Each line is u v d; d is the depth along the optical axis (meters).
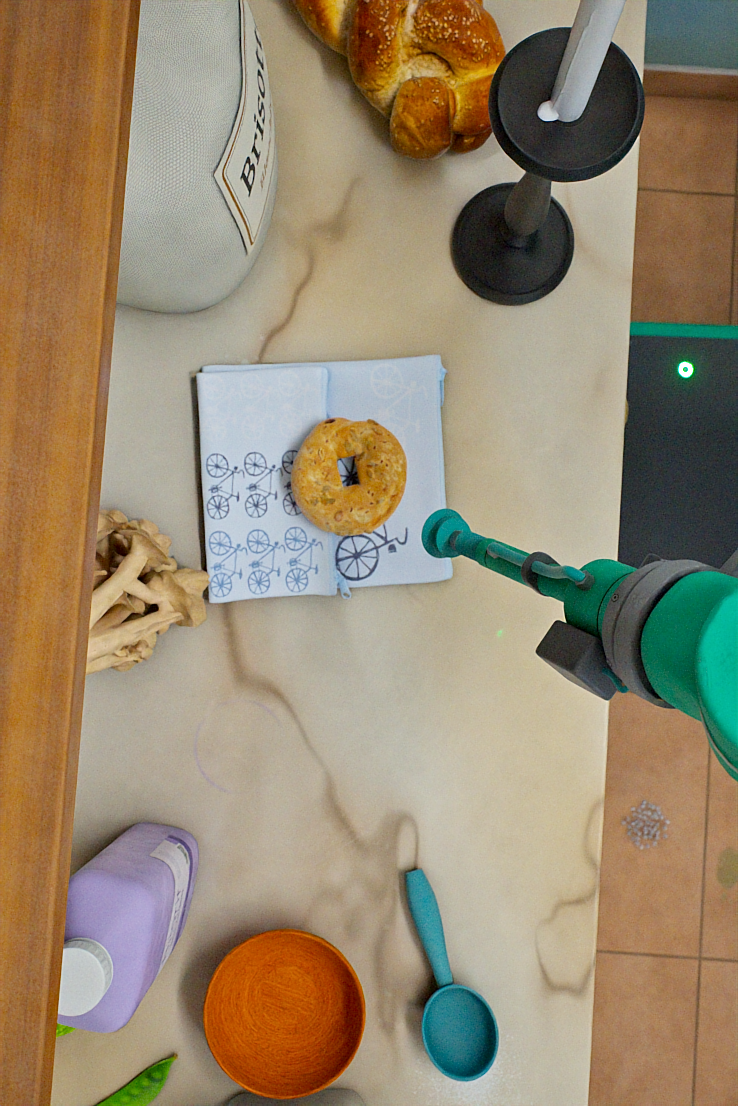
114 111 0.511
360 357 0.909
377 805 0.887
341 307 0.912
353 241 0.915
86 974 0.632
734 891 1.771
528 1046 0.876
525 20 0.927
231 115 0.727
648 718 1.788
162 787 0.888
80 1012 0.631
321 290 0.912
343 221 0.916
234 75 0.724
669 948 1.766
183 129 0.702
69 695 0.495
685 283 1.830
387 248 0.915
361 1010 0.827
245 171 0.771
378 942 0.881
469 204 0.906
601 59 0.604
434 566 0.889
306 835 0.886
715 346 1.557
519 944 0.881
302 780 0.888
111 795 0.887
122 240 0.739
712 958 1.766
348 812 0.887
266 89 0.803
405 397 0.896
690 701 0.494
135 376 0.908
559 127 0.670
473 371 0.909
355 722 0.891
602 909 1.769
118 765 0.889
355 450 0.871
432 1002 0.862
